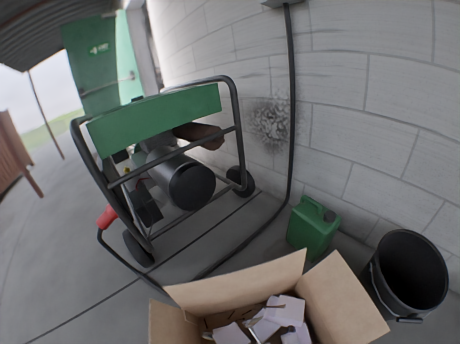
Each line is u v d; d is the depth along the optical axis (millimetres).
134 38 1580
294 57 511
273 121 757
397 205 447
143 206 708
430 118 257
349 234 689
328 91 491
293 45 483
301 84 556
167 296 578
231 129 687
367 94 390
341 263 369
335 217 512
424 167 323
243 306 516
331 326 296
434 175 299
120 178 459
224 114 1006
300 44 463
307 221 570
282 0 357
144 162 973
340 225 716
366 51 318
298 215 605
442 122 228
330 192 690
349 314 279
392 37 233
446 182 266
